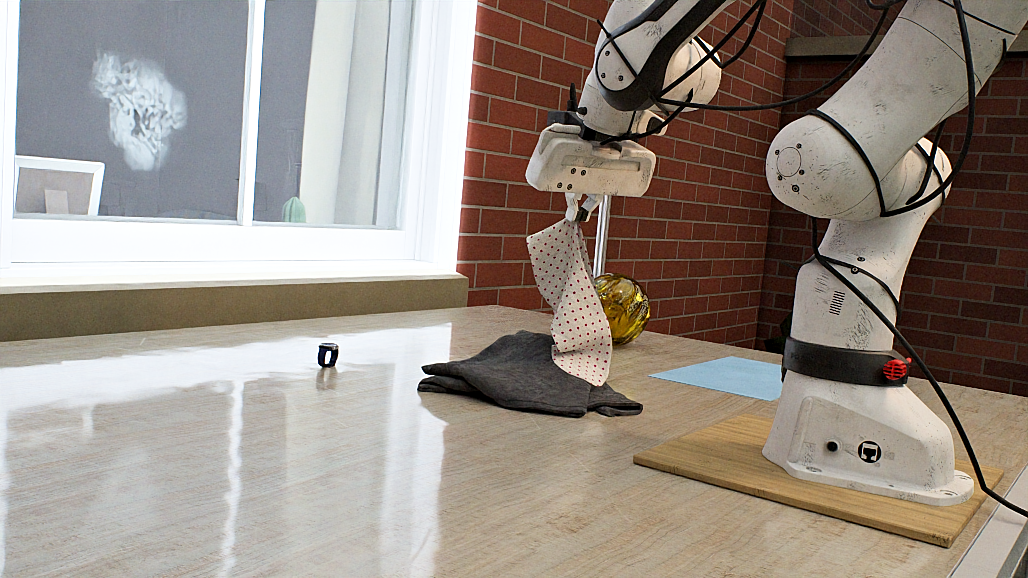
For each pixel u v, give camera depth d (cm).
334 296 201.5
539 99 263.3
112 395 111.2
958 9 85.5
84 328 155.7
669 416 126.0
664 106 112.9
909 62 91.1
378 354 153.3
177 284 171.1
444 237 240.2
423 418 113.1
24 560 63.9
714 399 140.2
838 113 93.6
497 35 244.0
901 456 95.0
